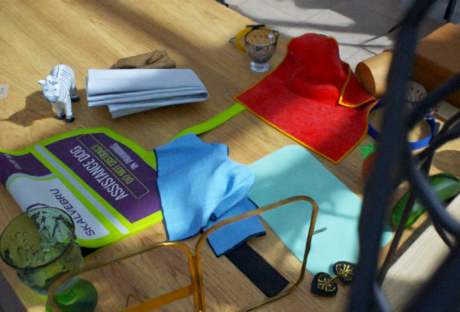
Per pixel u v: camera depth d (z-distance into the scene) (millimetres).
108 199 786
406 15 121
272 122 923
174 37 1151
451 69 951
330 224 750
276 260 706
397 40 120
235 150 872
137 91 924
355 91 973
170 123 927
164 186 796
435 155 860
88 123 928
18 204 761
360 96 958
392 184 98
